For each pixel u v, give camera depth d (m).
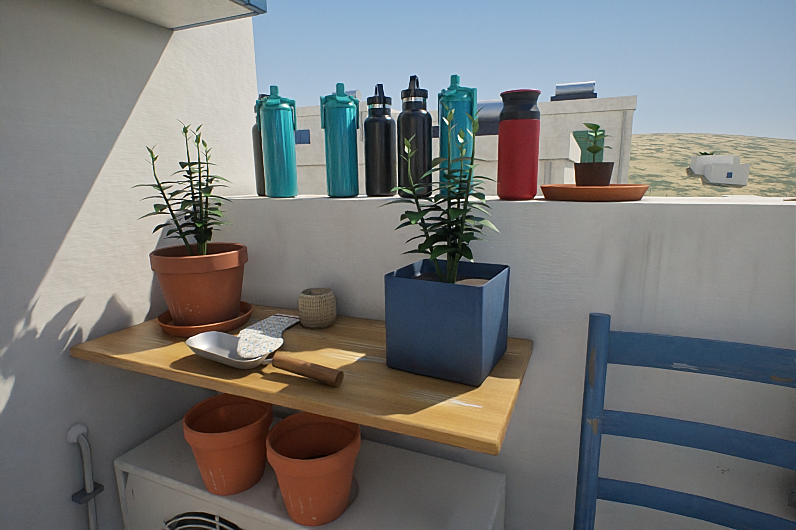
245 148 1.209
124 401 0.933
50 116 0.771
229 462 0.739
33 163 0.753
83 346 0.806
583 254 0.748
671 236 0.692
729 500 0.731
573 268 0.758
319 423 0.786
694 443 0.659
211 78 1.087
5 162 0.717
